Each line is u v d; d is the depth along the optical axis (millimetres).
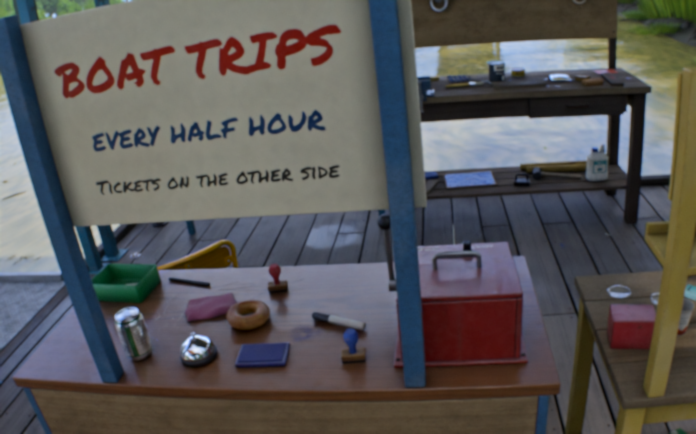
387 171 928
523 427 1115
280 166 988
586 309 1377
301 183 997
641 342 1190
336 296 1449
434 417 1127
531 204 3828
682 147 861
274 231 3889
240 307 1389
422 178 968
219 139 980
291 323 1359
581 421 1646
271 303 1450
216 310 1416
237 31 899
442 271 1181
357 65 902
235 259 2310
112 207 1062
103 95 969
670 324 984
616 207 3640
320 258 3468
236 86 938
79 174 1041
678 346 1185
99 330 1153
